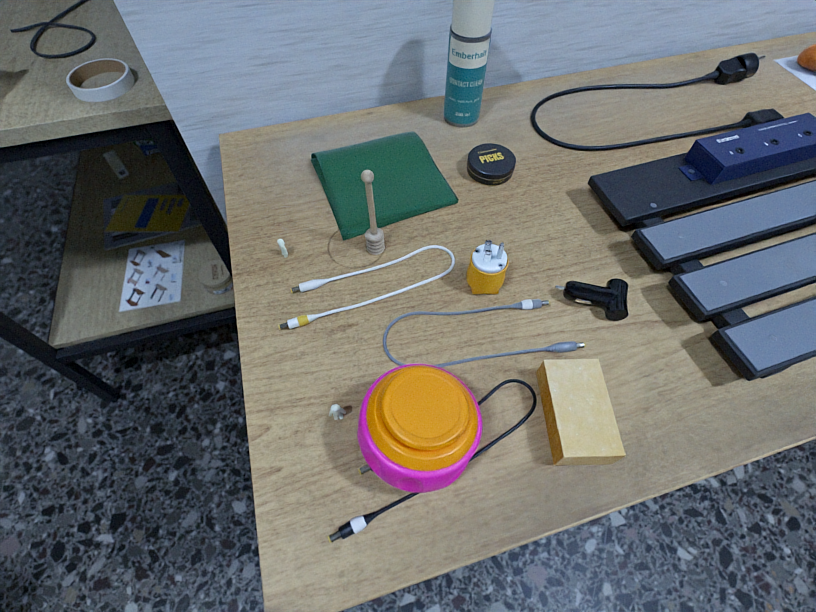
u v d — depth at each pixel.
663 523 1.118
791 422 0.391
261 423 0.388
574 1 0.624
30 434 1.233
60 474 1.175
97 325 1.083
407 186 0.548
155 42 0.515
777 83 0.688
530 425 0.388
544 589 1.040
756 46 0.750
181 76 0.553
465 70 0.553
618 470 0.368
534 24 0.634
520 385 0.409
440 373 0.342
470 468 0.368
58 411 1.269
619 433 0.385
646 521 1.121
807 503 1.146
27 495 1.146
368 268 0.483
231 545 1.086
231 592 1.033
